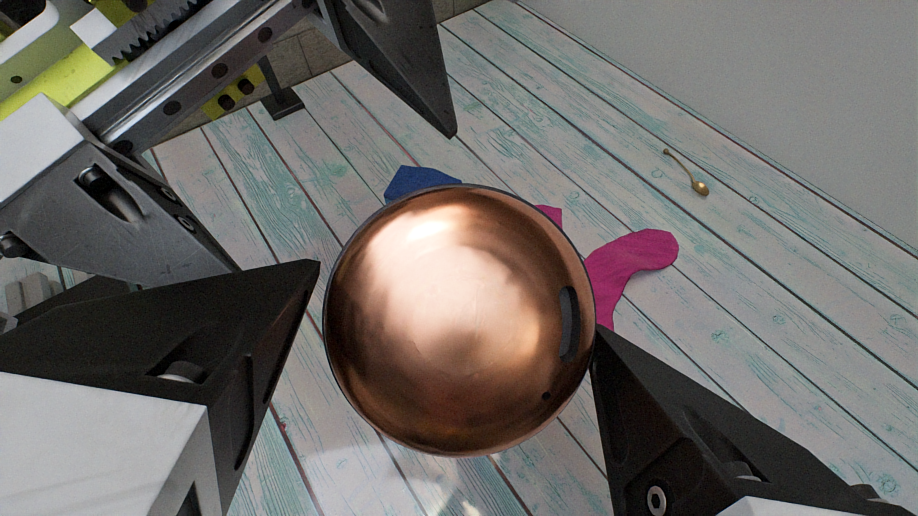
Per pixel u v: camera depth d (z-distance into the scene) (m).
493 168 0.672
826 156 0.595
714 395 0.104
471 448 0.106
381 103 0.766
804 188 0.627
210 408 0.057
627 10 0.729
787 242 0.579
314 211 0.641
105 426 0.050
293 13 0.151
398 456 0.458
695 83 0.697
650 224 0.604
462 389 0.104
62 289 0.582
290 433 0.475
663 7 0.675
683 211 0.614
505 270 0.105
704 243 0.584
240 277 0.096
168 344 0.067
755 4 0.570
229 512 0.437
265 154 0.709
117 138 0.136
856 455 0.441
